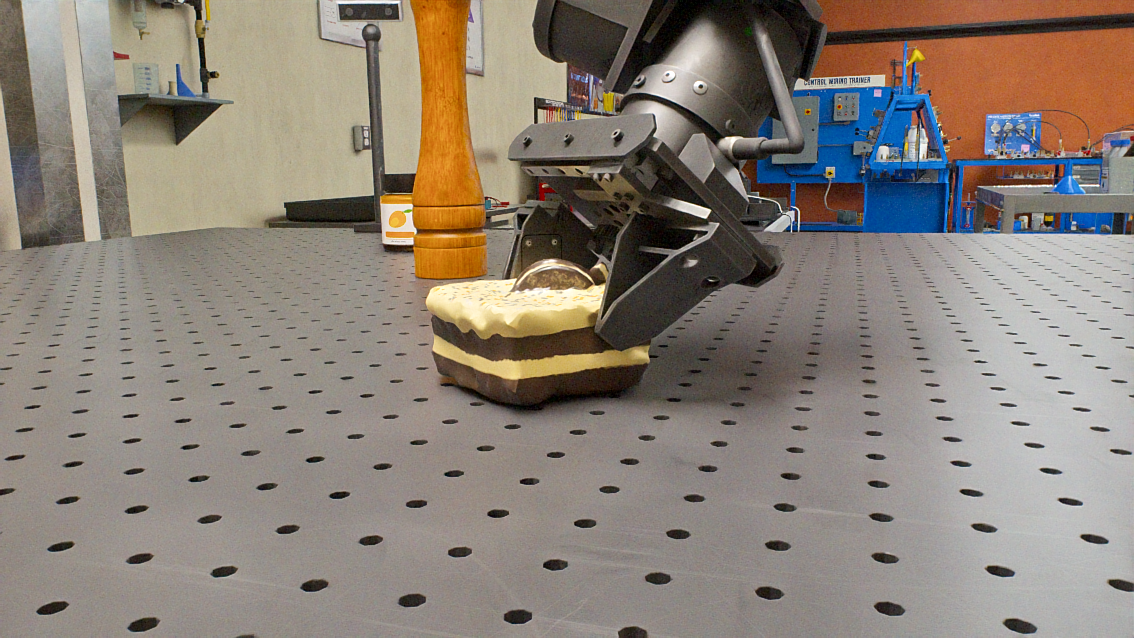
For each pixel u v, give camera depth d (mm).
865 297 595
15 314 584
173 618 186
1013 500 241
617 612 185
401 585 198
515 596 193
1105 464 268
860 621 180
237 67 3368
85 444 304
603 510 239
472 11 5239
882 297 594
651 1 379
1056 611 182
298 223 3455
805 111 10055
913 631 176
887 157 6604
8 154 1301
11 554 218
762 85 380
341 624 182
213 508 245
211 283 724
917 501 242
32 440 310
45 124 1284
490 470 272
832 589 193
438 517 236
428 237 722
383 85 4356
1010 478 258
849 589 193
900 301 579
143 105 2717
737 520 231
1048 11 9640
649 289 330
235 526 233
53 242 1305
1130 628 175
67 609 190
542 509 241
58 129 1304
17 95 1273
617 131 335
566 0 394
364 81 4195
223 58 3295
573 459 281
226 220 3348
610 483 259
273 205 3605
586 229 424
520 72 5988
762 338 465
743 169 11048
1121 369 385
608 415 329
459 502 247
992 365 397
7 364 433
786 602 188
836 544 216
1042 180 9943
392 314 559
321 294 652
